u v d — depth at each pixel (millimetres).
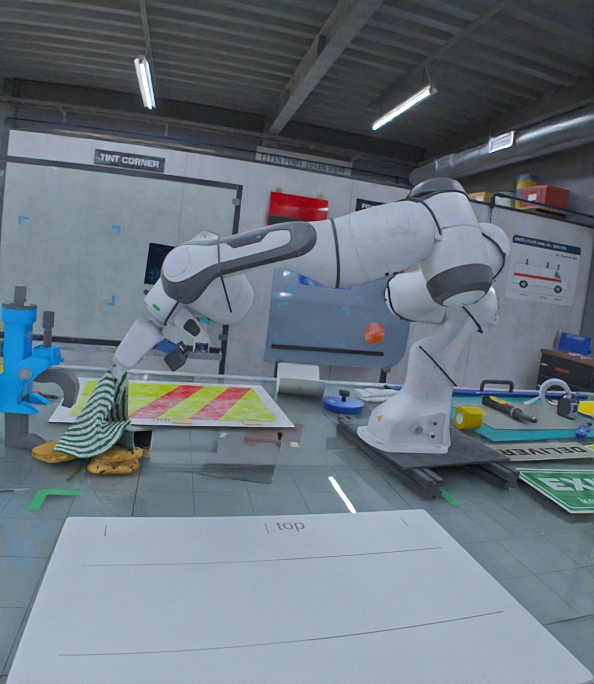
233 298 770
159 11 4287
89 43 5105
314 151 7441
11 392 849
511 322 4235
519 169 5490
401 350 3526
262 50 4909
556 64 4282
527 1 3456
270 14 4134
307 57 4943
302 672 441
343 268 688
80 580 533
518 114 5536
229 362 3650
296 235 673
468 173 6561
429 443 1030
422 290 973
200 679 418
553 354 3904
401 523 769
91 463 841
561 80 4596
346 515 779
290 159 7352
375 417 1056
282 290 3232
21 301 859
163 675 416
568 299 4365
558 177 4854
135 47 5060
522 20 3752
